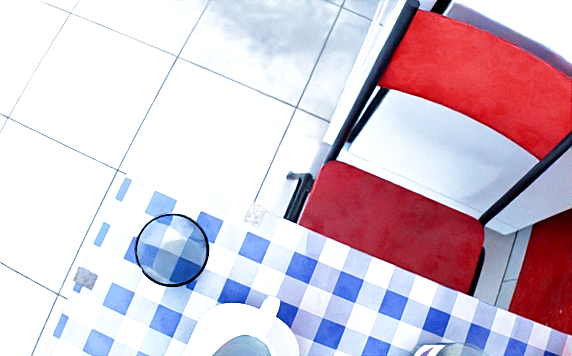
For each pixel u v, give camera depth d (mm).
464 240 1027
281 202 1472
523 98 799
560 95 760
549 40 736
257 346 615
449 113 1040
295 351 638
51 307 1331
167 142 1480
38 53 1507
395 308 689
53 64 1503
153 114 1497
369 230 1012
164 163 1464
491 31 779
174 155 1473
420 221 1028
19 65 1491
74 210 1404
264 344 587
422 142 1194
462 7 761
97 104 1487
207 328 639
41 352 1296
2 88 1468
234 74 1553
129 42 1545
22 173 1412
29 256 1357
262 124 1523
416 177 1377
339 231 1006
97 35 1541
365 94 879
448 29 747
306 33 1613
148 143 1474
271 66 1572
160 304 660
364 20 1647
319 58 1596
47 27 1532
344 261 699
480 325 695
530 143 857
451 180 1307
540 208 1238
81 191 1419
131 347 641
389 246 1009
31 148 1433
